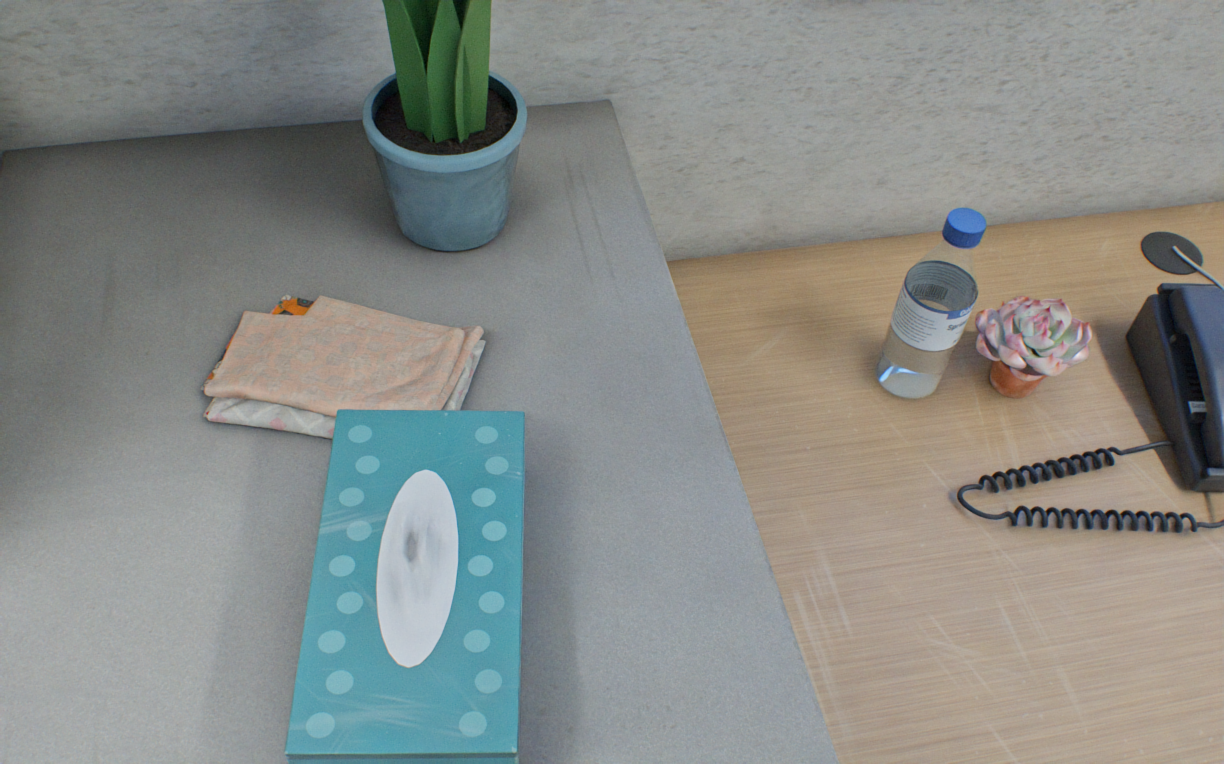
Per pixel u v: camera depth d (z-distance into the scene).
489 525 0.682
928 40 1.080
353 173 0.973
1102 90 1.172
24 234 0.907
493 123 0.871
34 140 0.970
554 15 0.980
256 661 0.687
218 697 0.671
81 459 0.773
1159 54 1.150
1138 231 1.299
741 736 0.672
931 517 1.036
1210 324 1.077
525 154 1.000
